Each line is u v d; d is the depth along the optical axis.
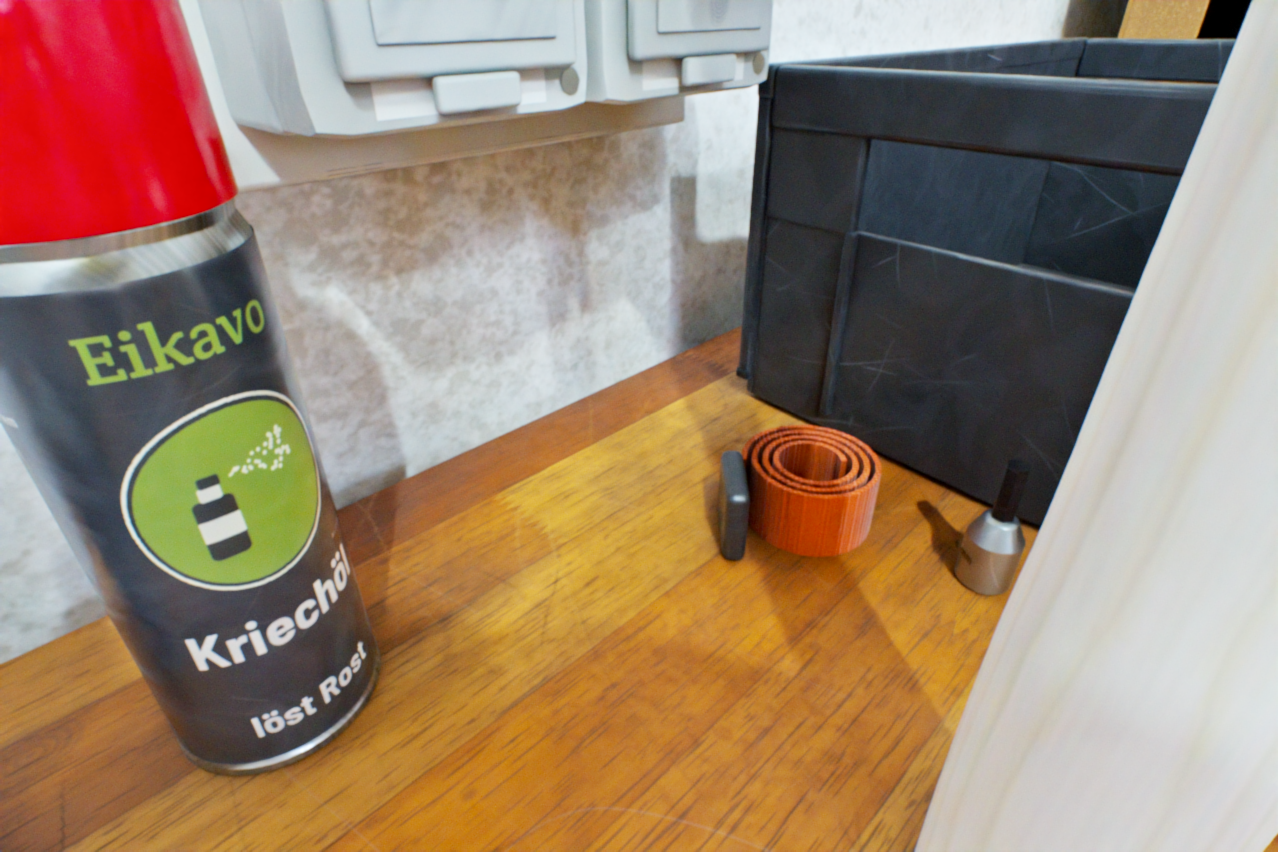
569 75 0.192
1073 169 0.445
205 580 0.142
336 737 0.181
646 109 0.285
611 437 0.307
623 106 0.276
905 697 0.189
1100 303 0.205
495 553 0.242
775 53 0.383
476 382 0.319
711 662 0.200
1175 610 0.079
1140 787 0.089
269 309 0.141
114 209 0.109
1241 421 0.068
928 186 0.364
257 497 0.143
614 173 0.333
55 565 0.225
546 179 0.306
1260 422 0.067
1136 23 0.561
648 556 0.239
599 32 0.196
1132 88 0.179
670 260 0.383
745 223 0.419
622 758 0.174
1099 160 0.190
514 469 0.286
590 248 0.339
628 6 0.195
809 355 0.296
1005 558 0.211
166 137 0.113
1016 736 0.102
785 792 0.166
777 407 0.327
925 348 0.253
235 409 0.134
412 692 0.193
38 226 0.105
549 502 0.267
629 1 0.194
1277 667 0.075
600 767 0.172
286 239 0.239
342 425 0.279
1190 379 0.071
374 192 0.255
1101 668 0.088
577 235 0.330
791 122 0.259
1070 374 0.218
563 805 0.164
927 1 0.473
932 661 0.199
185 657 0.150
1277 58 0.060
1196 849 0.089
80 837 0.160
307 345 0.257
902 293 0.253
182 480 0.131
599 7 0.193
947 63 0.330
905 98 0.224
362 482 0.295
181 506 0.133
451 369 0.306
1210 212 0.067
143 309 0.116
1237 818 0.085
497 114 0.182
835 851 0.154
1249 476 0.069
